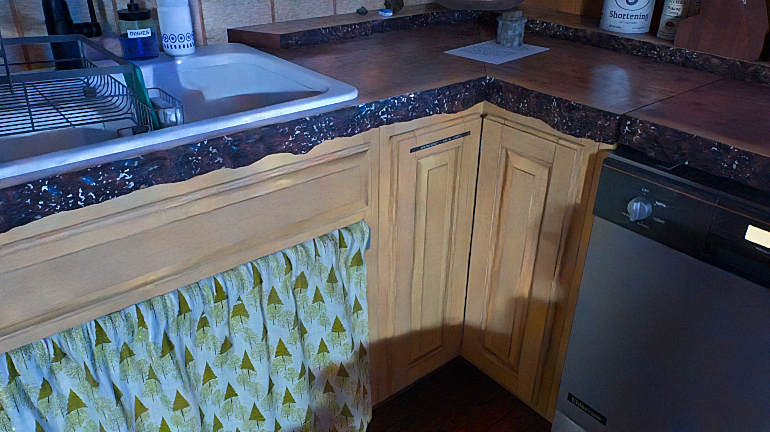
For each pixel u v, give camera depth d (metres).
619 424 1.278
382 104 1.165
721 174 0.983
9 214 0.813
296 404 1.312
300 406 1.316
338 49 1.523
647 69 1.376
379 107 1.162
